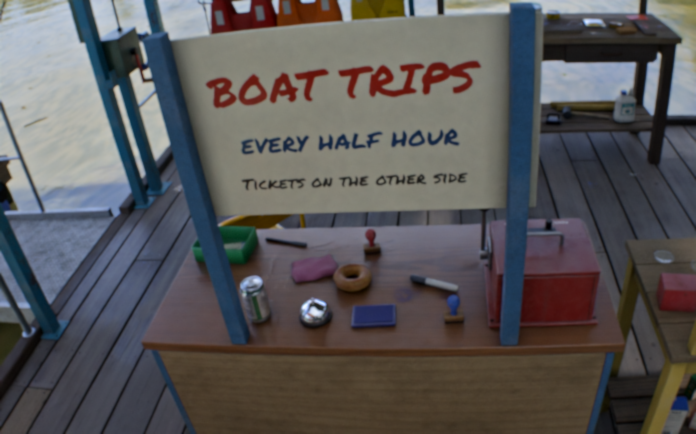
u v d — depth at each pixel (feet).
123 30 11.204
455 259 5.376
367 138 3.709
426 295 5.008
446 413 4.911
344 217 11.279
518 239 3.842
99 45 10.673
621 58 10.579
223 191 4.067
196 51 3.503
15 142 11.585
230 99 3.664
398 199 3.935
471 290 4.992
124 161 11.950
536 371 4.504
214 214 4.162
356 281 5.101
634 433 5.727
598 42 10.369
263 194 4.041
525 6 3.014
